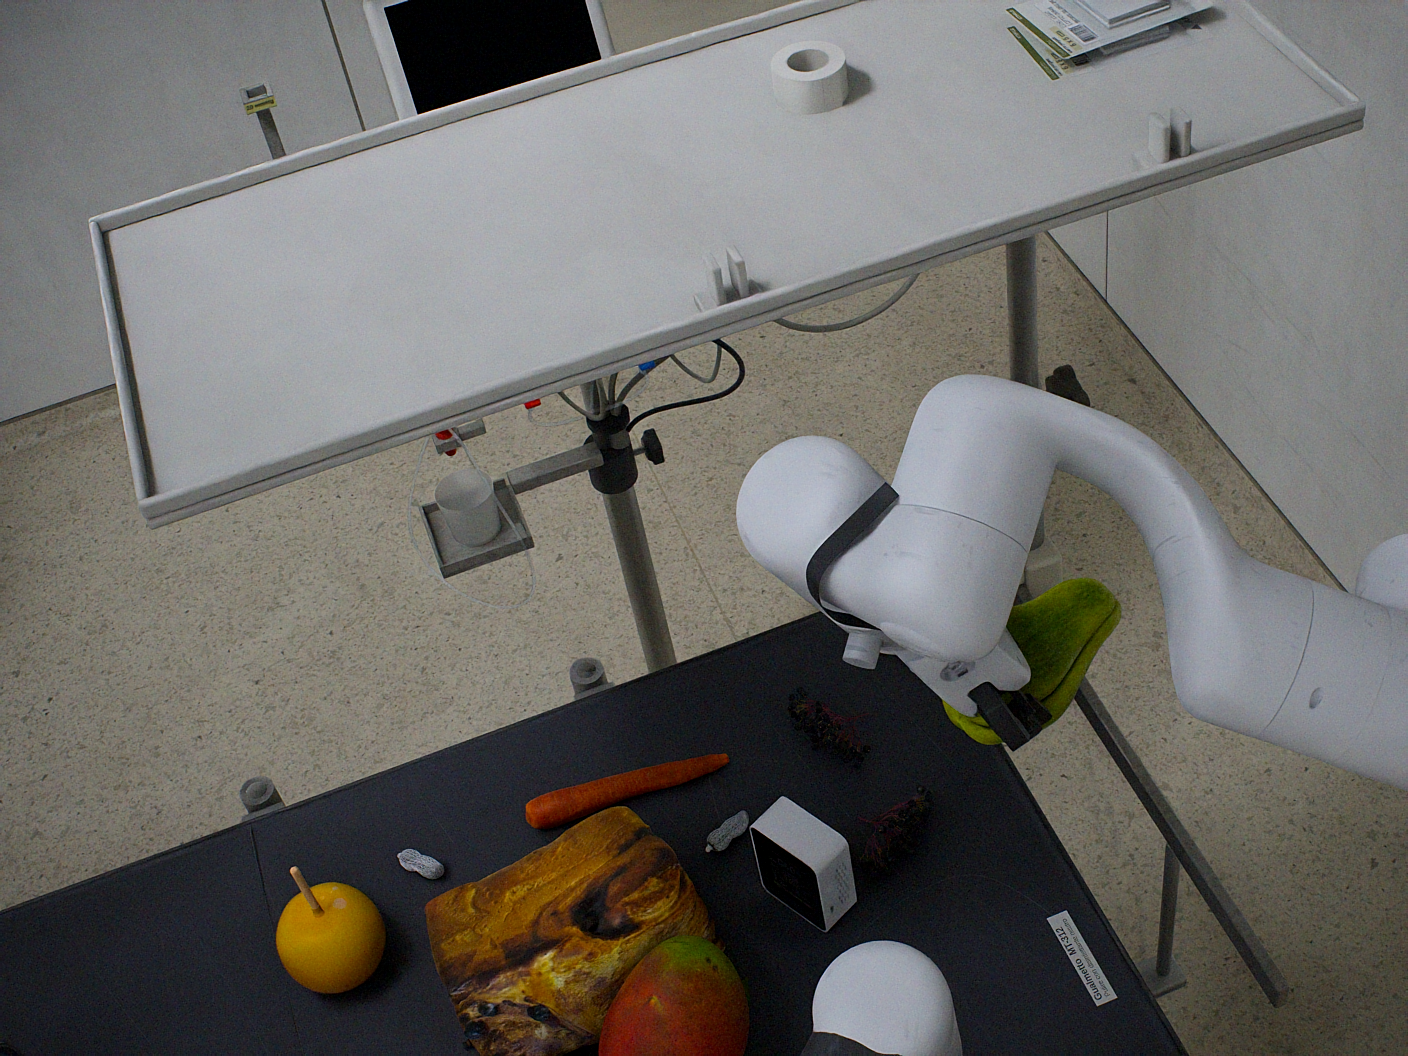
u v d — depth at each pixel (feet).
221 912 4.846
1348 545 8.653
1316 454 8.645
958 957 4.578
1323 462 8.605
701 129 3.796
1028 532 2.922
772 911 4.716
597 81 3.958
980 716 3.756
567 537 9.780
